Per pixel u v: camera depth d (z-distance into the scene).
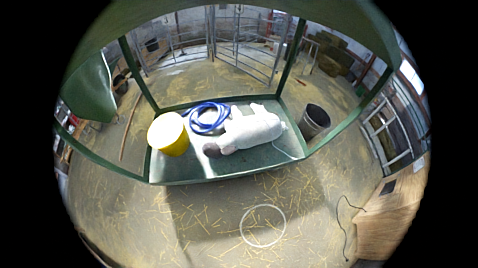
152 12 0.096
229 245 0.467
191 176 0.485
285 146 0.602
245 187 0.663
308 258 0.386
